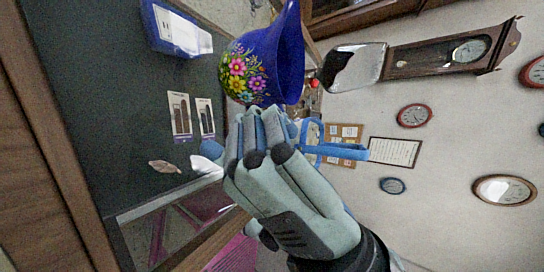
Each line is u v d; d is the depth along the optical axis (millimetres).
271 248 687
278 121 73
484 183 1166
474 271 1334
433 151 1325
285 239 79
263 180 65
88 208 118
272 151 64
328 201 67
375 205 1707
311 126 431
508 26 917
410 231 1559
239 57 149
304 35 468
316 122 385
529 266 1145
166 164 156
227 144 106
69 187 108
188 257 211
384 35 1353
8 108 85
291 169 61
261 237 701
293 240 75
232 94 187
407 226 1565
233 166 77
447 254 1421
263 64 140
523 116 1022
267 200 69
